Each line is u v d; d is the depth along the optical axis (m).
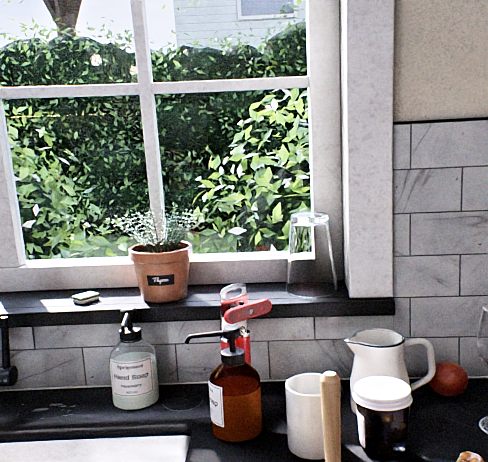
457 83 0.967
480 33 0.950
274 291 1.094
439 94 0.971
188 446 0.975
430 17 0.946
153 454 0.983
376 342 0.978
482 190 0.995
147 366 0.991
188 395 1.041
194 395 1.040
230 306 0.968
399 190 0.999
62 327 1.069
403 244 1.019
